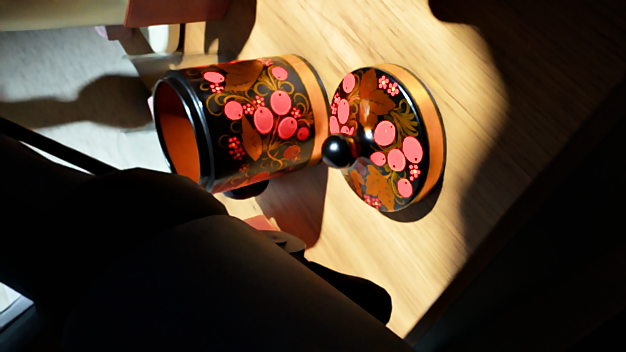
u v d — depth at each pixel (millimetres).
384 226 361
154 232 52
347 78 320
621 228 613
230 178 349
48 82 695
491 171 272
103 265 50
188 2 432
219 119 328
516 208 269
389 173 307
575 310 685
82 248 51
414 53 294
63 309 51
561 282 711
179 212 54
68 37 763
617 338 1253
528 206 280
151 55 665
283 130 354
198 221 53
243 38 454
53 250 52
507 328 636
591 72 217
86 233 52
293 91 359
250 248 51
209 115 325
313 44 371
